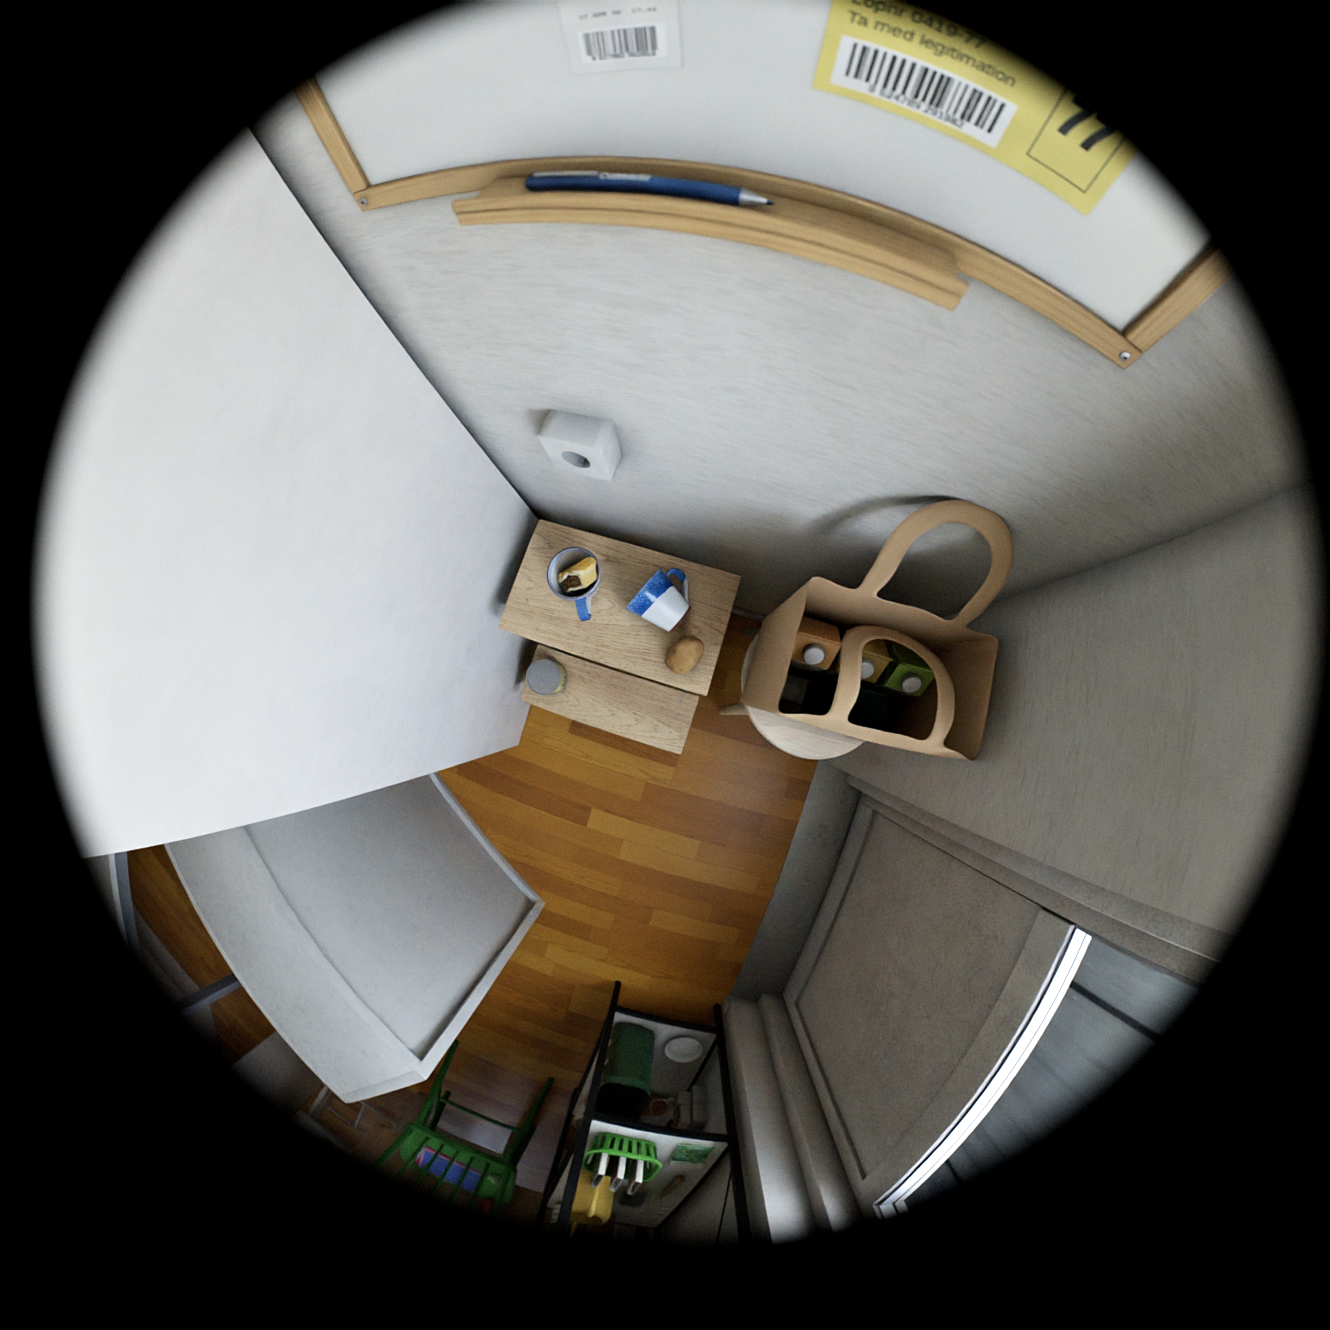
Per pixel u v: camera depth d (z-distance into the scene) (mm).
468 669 792
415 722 639
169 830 189
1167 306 100
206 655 243
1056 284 139
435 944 663
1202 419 147
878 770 818
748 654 811
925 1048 432
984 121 80
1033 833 362
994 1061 292
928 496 412
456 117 125
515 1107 885
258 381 226
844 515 522
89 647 122
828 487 472
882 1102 414
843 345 269
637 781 1184
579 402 448
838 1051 628
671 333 311
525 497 831
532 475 704
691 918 1096
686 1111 691
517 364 399
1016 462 303
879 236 152
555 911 1096
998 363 222
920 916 664
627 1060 730
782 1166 375
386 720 556
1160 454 199
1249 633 160
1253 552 160
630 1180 373
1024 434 269
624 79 107
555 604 778
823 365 296
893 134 107
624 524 825
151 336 114
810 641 594
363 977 456
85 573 114
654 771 1191
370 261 257
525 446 597
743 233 153
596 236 227
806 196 154
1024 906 437
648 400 414
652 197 146
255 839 474
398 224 217
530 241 237
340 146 123
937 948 568
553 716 1221
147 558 169
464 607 719
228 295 160
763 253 214
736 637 1268
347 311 283
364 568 446
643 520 772
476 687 846
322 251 219
